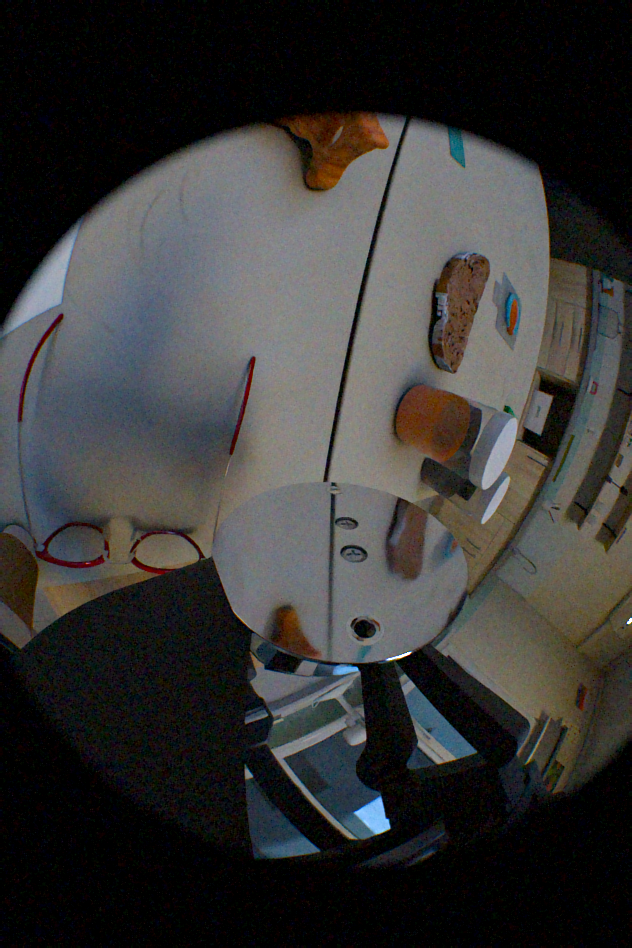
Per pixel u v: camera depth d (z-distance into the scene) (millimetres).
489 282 179
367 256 110
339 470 213
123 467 100
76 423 65
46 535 64
